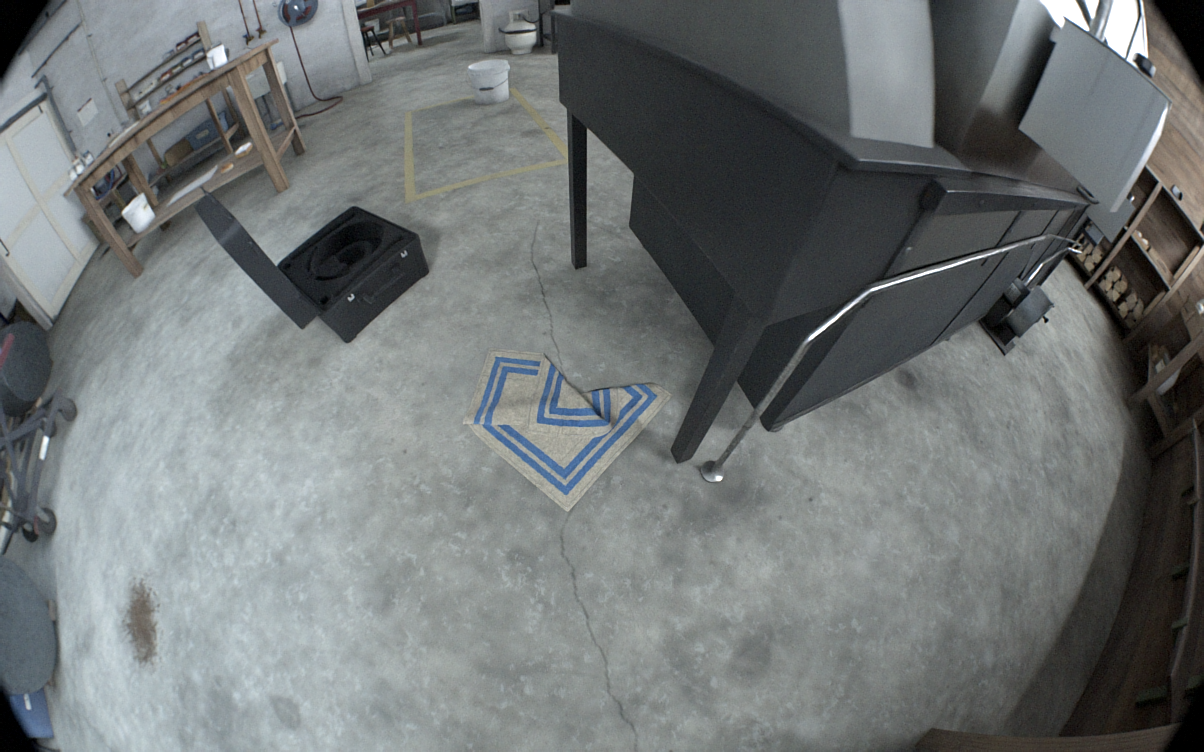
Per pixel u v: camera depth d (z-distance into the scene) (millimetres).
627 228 1386
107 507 684
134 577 596
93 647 387
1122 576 566
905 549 791
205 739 412
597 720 619
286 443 904
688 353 1093
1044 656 532
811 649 684
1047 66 178
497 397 1002
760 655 686
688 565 797
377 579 747
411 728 576
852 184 294
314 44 2238
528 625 723
